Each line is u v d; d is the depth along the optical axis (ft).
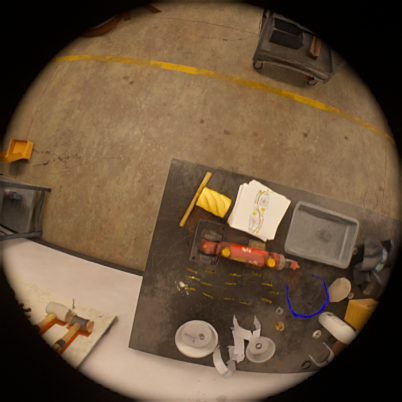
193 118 5.147
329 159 5.129
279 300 2.071
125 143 5.112
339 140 5.154
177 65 5.205
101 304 3.010
